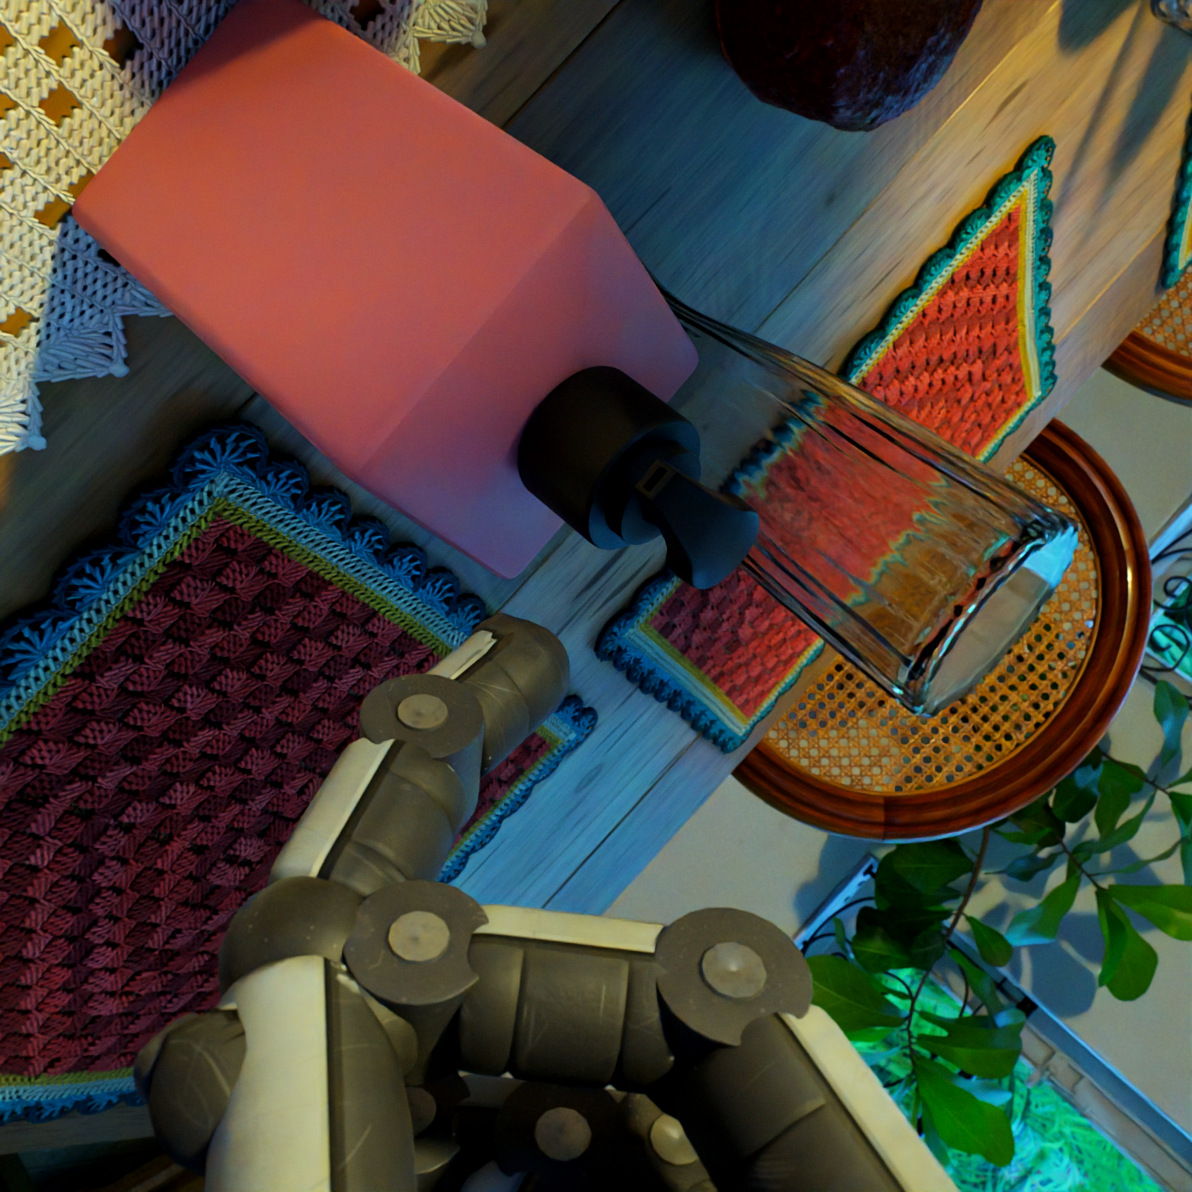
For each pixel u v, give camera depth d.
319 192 0.263
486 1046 0.124
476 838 0.694
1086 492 1.064
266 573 0.435
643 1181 0.146
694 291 0.512
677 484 0.223
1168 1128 2.481
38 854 0.437
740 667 0.826
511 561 0.298
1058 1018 2.497
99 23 0.275
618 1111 0.153
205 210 0.275
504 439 0.256
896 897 2.243
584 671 0.668
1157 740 2.608
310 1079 0.112
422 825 0.142
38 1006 0.498
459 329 0.239
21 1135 0.557
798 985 0.128
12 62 0.268
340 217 0.259
